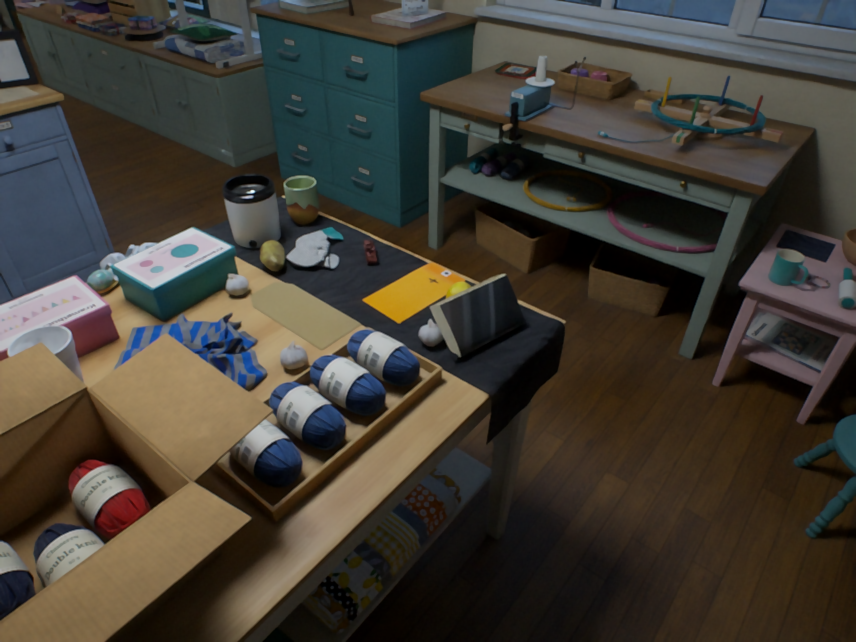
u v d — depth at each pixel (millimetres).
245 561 834
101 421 911
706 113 2153
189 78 3568
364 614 1315
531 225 3045
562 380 2252
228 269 1345
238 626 764
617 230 2389
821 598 1601
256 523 881
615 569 1659
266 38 3094
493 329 1196
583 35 2641
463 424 1050
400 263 1440
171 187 3494
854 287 1851
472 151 3337
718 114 2231
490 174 2754
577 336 2459
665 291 2618
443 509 1460
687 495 1854
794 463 1949
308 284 1366
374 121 2890
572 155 2257
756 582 1634
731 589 1618
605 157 2177
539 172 2814
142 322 1251
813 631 1533
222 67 3467
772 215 2504
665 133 2190
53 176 2391
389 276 1395
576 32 2603
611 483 1886
